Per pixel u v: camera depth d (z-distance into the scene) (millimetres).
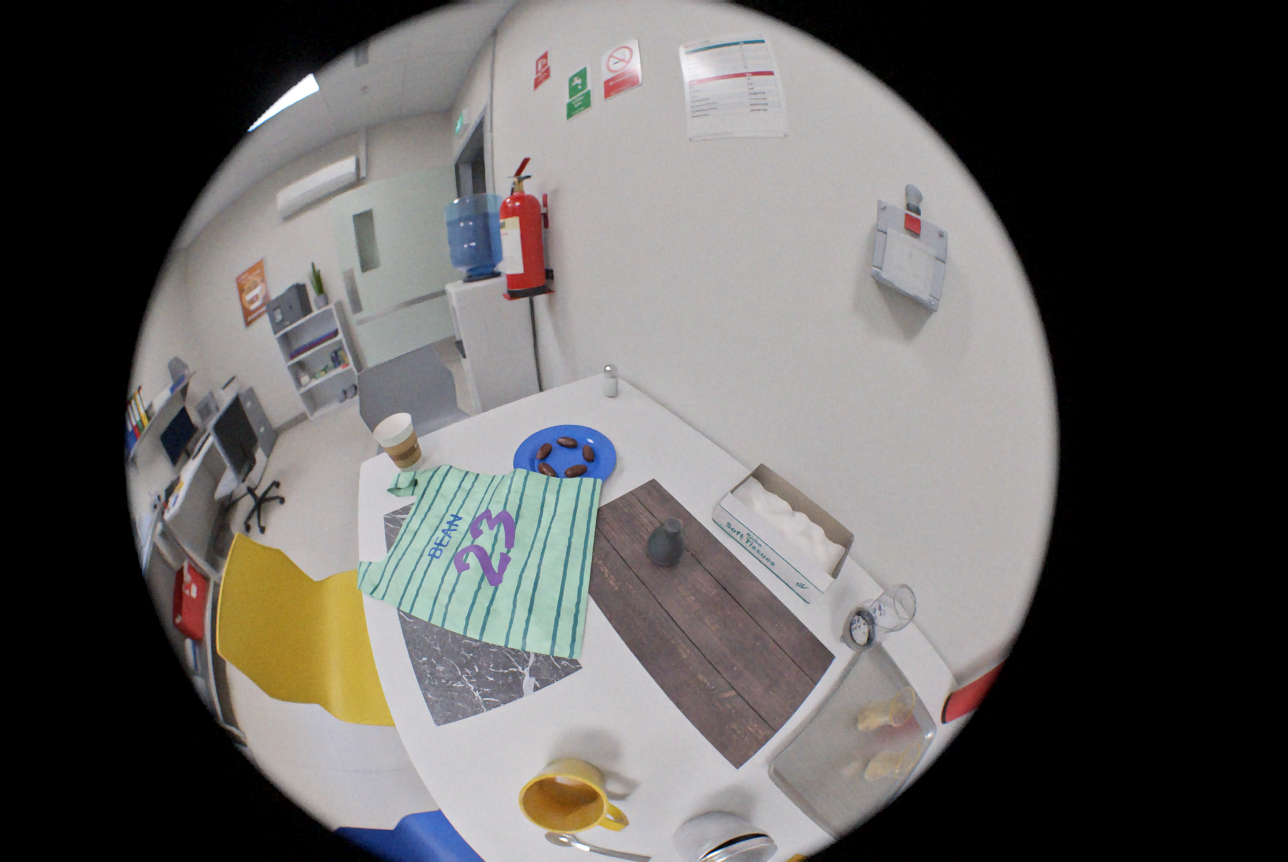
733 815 87
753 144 224
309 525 1191
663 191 422
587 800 143
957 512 161
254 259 883
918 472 229
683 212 418
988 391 91
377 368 894
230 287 792
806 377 373
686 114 259
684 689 257
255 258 887
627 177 467
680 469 549
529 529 448
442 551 405
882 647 202
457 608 334
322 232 1306
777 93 112
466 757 179
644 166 415
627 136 388
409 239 1763
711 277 449
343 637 460
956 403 150
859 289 235
